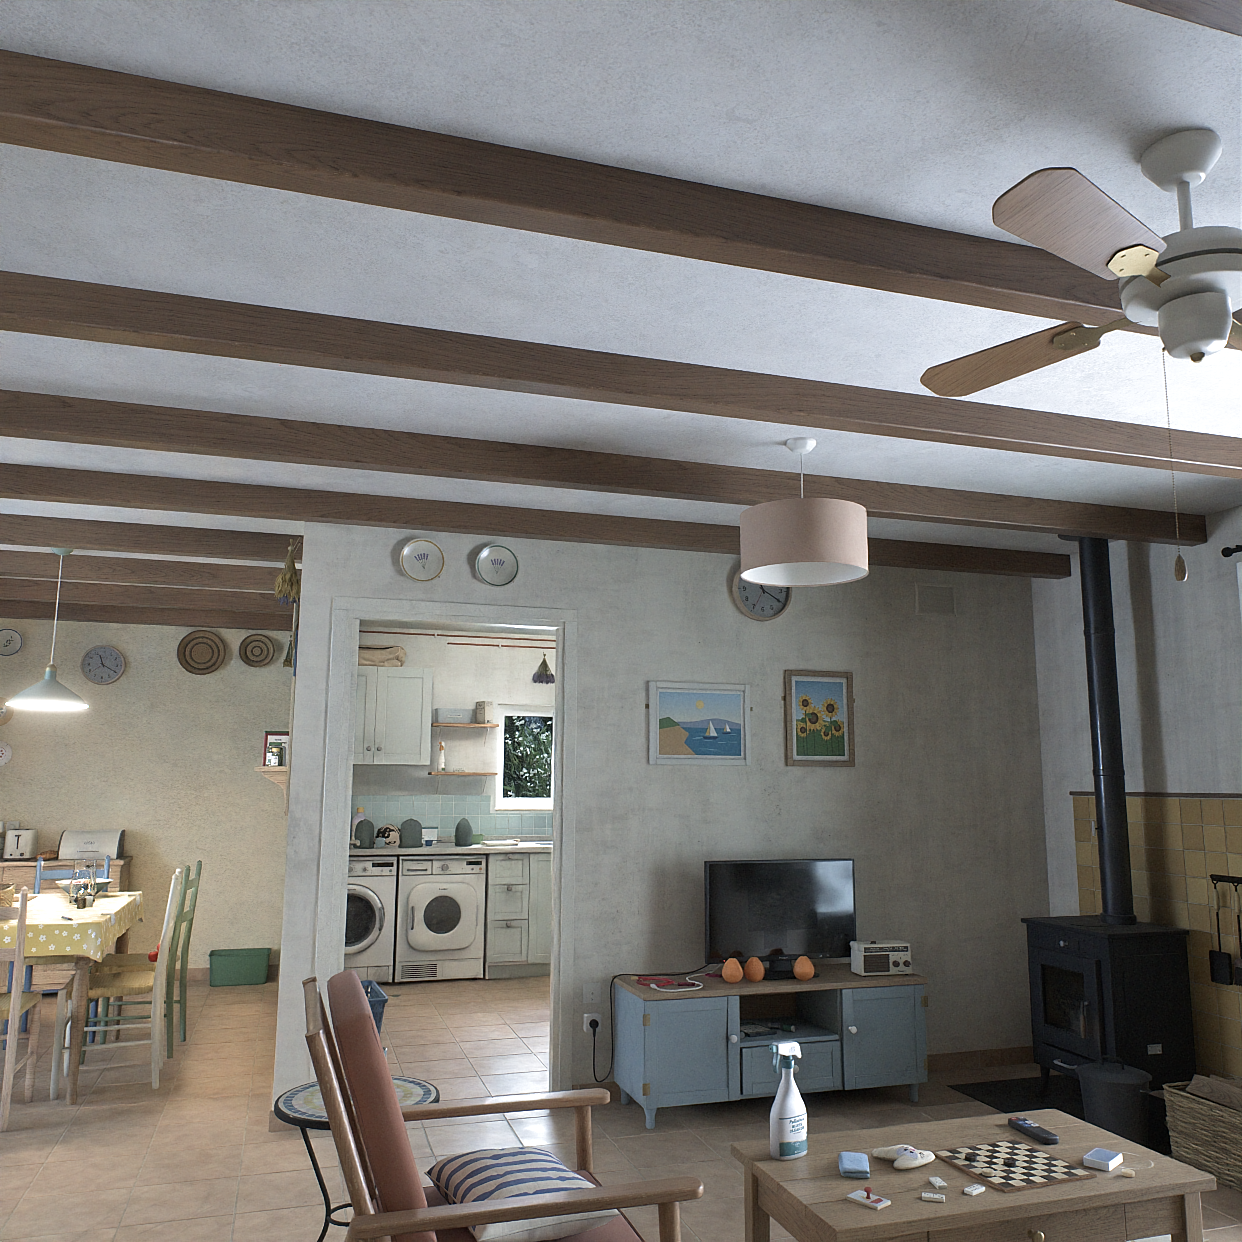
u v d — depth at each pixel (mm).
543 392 2818
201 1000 6458
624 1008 4373
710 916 4478
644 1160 3757
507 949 7210
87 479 3908
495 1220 1862
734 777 4848
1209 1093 3680
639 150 1919
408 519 4257
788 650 5031
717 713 4858
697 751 4800
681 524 4628
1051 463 3772
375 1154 1891
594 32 1618
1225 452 3452
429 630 7963
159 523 4717
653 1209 3325
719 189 2033
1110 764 4570
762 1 1552
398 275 2397
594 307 2553
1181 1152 3707
